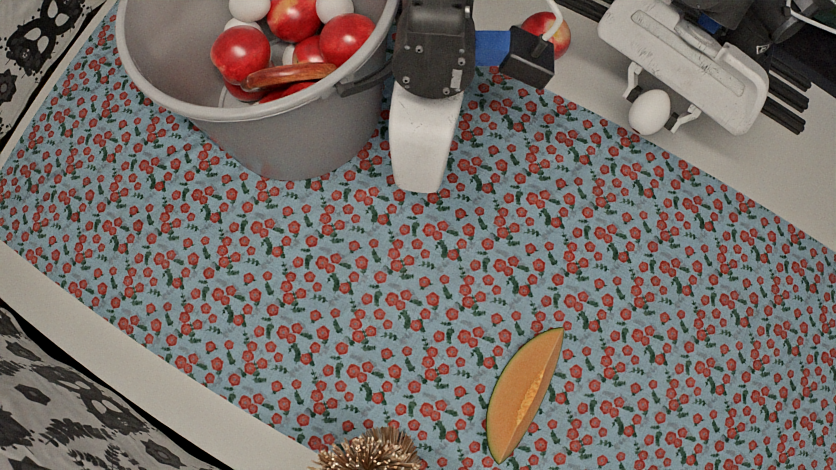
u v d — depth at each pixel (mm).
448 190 685
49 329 643
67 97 726
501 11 751
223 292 655
